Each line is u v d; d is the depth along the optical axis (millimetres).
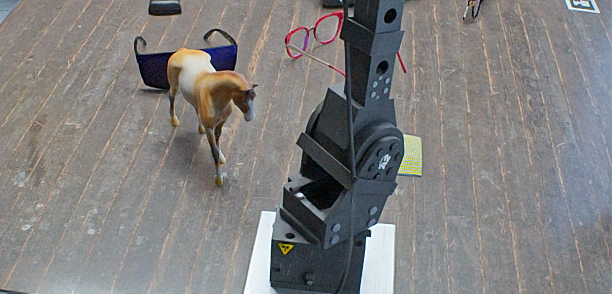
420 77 1285
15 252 926
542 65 1340
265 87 1238
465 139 1154
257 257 928
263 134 1140
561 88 1283
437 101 1231
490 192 1060
